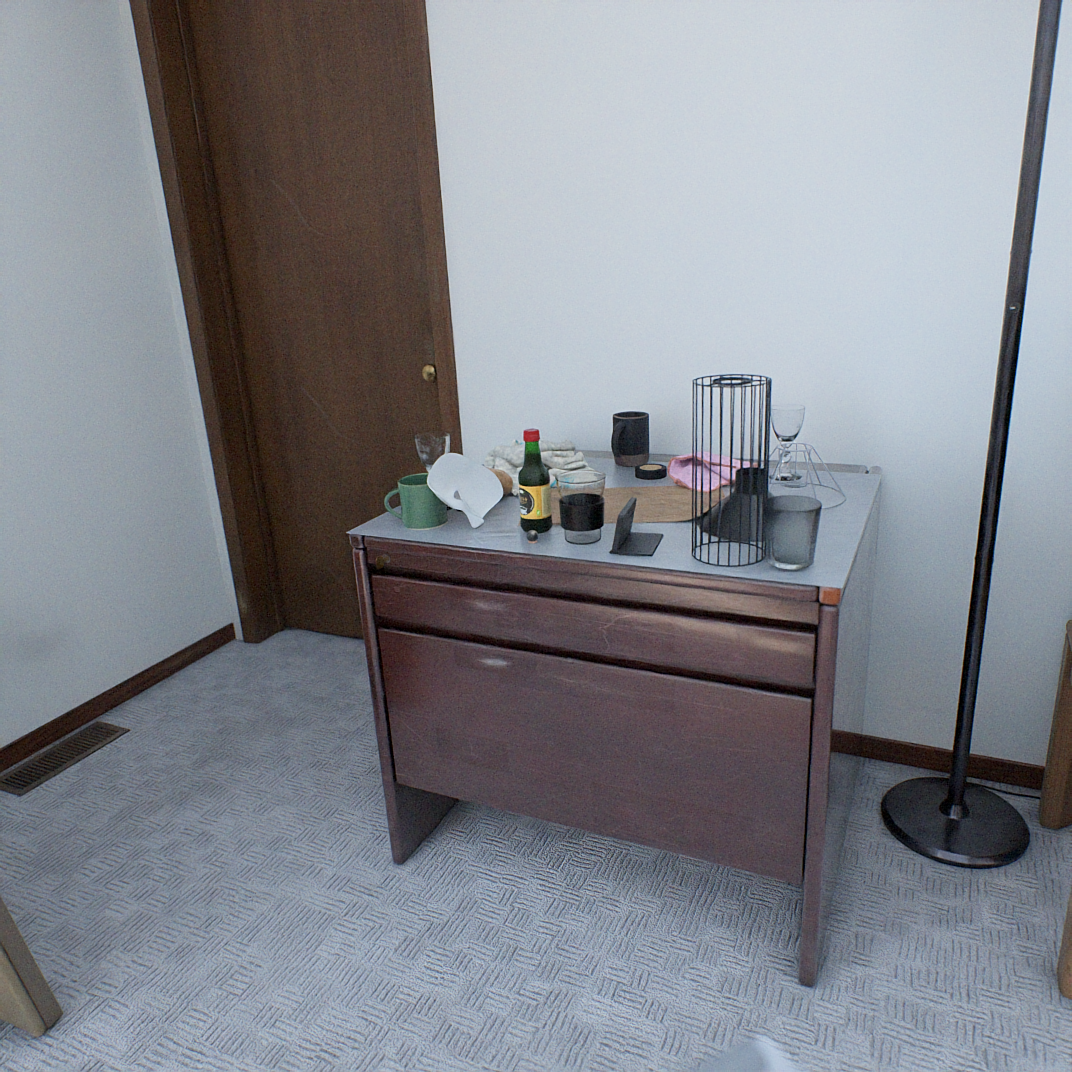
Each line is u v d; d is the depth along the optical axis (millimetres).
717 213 1912
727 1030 1438
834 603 1272
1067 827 1873
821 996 1493
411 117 2280
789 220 1855
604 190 2001
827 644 1296
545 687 1560
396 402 2582
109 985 1594
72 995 1577
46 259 2287
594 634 1480
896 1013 1453
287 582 3011
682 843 1539
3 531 2249
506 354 2239
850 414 1926
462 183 2144
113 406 2511
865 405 1907
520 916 1706
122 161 2465
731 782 1457
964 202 1710
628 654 1464
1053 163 1630
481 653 1598
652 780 1524
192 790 2170
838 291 1858
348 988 1560
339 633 2982
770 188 1851
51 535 2372
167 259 2622
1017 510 1843
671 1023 1456
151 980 1600
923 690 2051
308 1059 1426
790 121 1795
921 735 2087
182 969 1622
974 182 1693
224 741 2383
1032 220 1491
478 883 1801
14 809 2131
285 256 2587
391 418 2608
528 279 2149
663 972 1558
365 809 2060
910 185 1740
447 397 2338
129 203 2498
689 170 1909
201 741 2390
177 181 2506
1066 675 1762
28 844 1998
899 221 1768
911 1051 1385
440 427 2544
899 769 2103
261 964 1623
